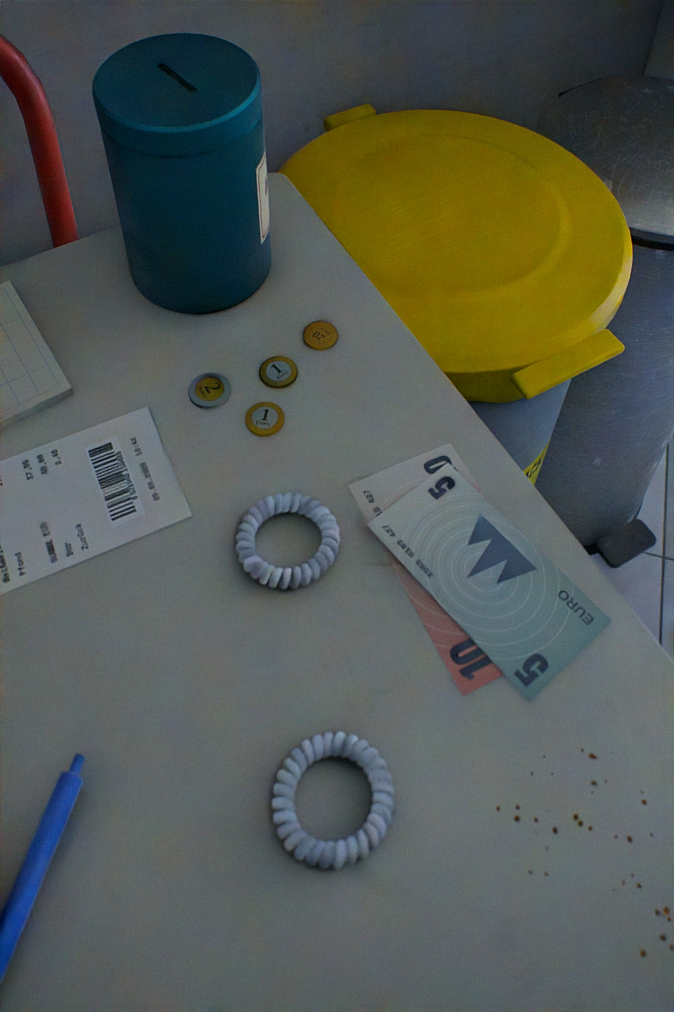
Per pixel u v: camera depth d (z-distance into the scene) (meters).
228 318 0.544
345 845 0.357
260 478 0.472
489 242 0.786
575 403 1.104
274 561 0.442
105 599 0.428
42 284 0.560
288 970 0.335
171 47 0.497
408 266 0.766
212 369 0.519
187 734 0.389
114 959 0.337
